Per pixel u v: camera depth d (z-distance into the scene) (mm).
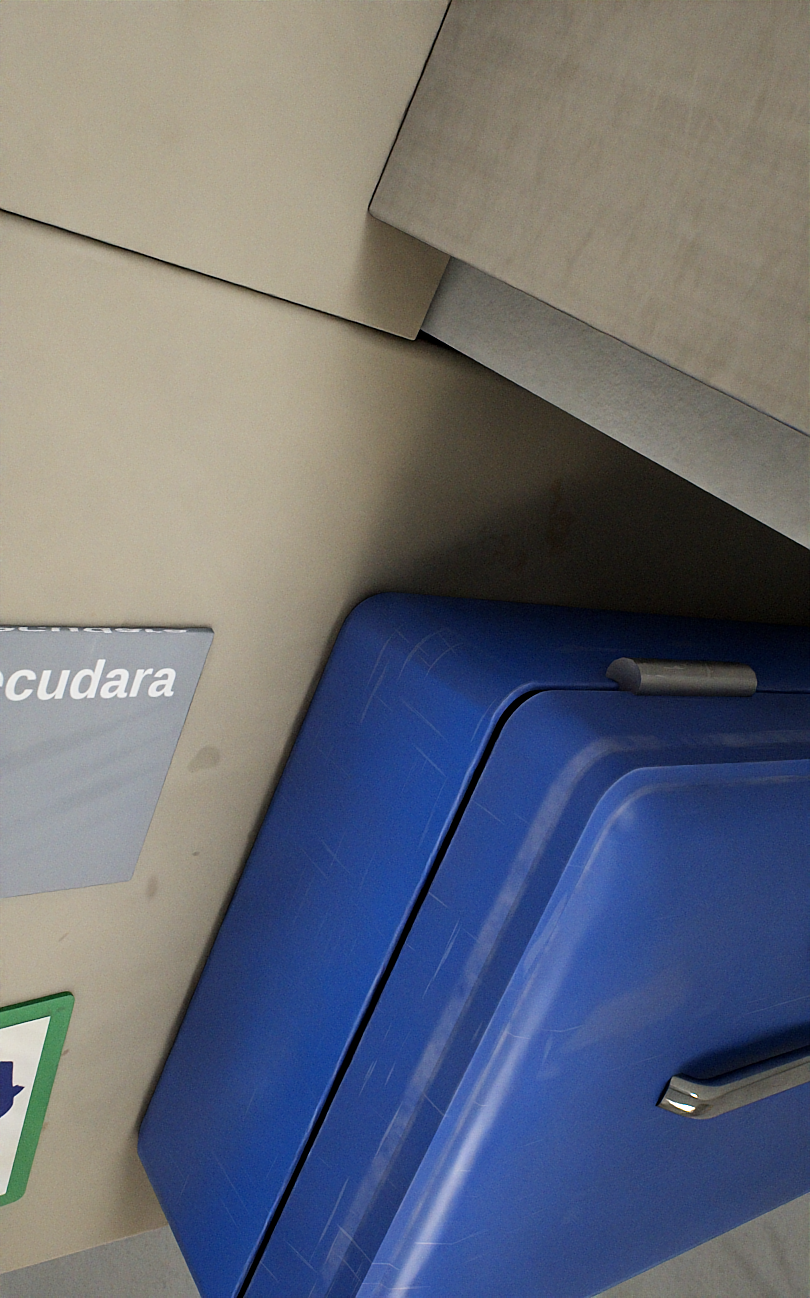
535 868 236
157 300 216
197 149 208
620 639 299
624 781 230
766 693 299
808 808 270
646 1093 286
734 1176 349
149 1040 306
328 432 251
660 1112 296
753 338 183
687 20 193
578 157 204
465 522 286
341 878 268
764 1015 306
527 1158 265
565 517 306
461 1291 277
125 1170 324
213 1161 292
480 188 216
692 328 190
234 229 219
